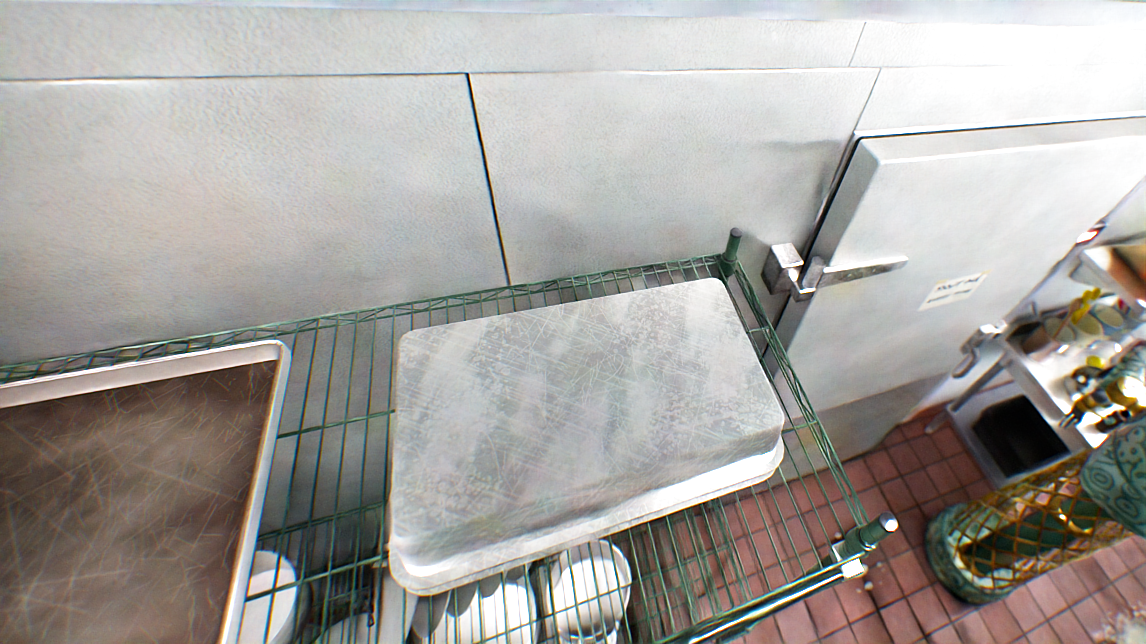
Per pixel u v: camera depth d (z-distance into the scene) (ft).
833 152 3.247
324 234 2.400
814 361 4.907
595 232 3.019
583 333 2.398
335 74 1.934
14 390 2.109
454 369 2.167
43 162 1.804
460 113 2.206
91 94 1.712
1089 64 3.532
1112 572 8.171
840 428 6.986
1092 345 7.411
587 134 2.508
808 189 3.431
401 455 1.902
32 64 1.610
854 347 5.008
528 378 2.198
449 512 1.803
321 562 5.004
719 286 2.746
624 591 5.247
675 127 2.666
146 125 1.832
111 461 2.045
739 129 2.830
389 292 2.798
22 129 1.716
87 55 1.640
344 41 1.863
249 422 2.230
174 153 1.929
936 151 3.214
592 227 2.981
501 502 1.853
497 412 2.074
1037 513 6.092
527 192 2.635
